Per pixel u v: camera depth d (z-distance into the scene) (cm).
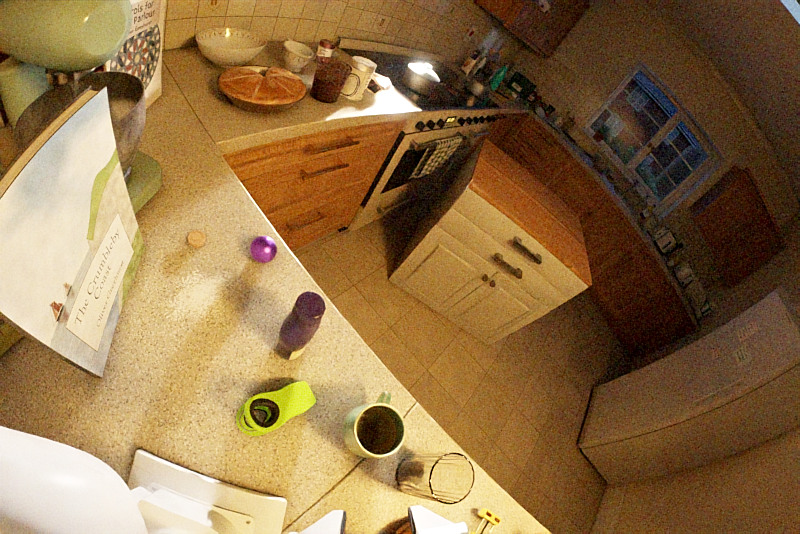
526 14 137.5
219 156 52.8
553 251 114.6
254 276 42.8
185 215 42.9
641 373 149.5
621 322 236.7
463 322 168.0
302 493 28.5
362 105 87.9
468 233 128.0
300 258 154.7
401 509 31.2
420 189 194.6
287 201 100.9
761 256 119.6
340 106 82.1
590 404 174.1
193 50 73.1
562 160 226.4
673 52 139.3
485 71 221.1
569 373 189.8
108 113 19.0
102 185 21.8
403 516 30.7
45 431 16.7
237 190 50.2
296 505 27.3
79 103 15.1
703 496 62.7
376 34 128.9
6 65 13.4
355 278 162.0
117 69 34.5
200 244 40.9
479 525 30.9
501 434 140.5
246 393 33.2
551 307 133.7
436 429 40.3
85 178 18.5
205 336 34.8
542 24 161.3
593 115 238.8
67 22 11.2
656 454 105.7
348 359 41.8
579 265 118.7
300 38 104.0
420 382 141.9
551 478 132.7
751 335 73.0
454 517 32.4
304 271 47.0
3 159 26.8
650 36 148.1
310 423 34.4
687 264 184.9
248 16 79.7
